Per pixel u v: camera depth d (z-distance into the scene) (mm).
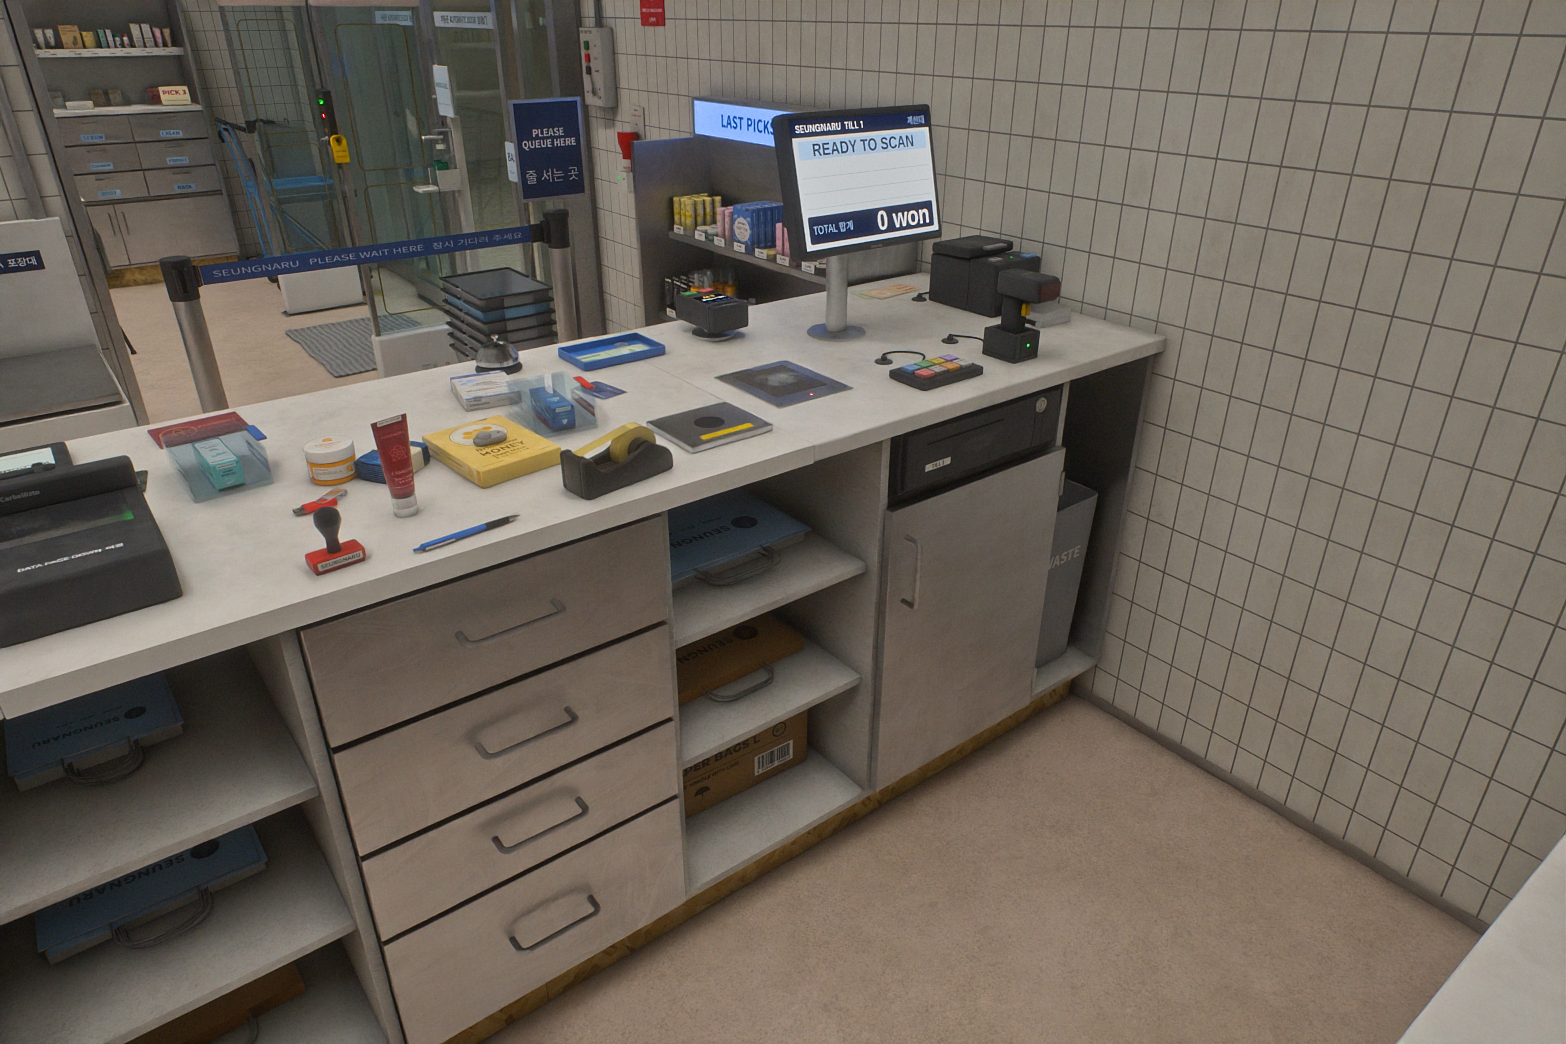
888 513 1669
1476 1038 655
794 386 1710
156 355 4803
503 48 4109
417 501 1314
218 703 1382
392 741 1229
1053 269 2159
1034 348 1852
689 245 3077
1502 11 1423
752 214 2678
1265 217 1769
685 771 1829
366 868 1274
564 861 1487
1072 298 2141
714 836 1842
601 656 1386
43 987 1255
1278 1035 1640
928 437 1656
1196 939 1808
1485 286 1533
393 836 1282
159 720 1302
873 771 1926
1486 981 693
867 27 2389
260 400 4260
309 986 1557
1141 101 1892
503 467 1359
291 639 1123
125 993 1248
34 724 1293
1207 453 1989
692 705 1767
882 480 1646
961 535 1804
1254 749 2095
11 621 1004
